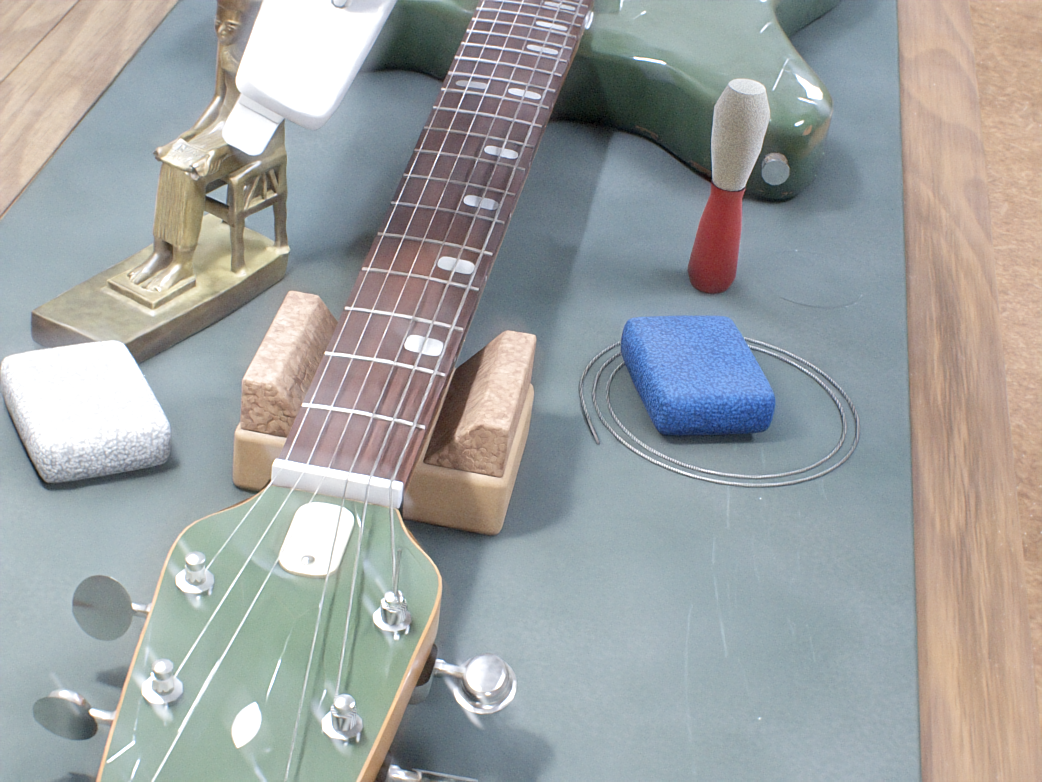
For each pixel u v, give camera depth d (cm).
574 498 74.3
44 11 107.7
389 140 97.6
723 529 73.8
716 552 72.6
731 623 69.2
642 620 68.8
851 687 67.1
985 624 72.2
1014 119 337.3
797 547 73.4
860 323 87.9
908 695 67.1
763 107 84.0
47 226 86.7
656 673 66.5
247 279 82.5
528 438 77.3
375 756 55.8
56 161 91.8
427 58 103.6
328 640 58.8
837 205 97.4
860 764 64.0
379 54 103.4
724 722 64.9
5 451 72.6
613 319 85.7
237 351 80.1
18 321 80.0
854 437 80.1
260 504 63.3
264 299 83.7
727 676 66.8
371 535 62.7
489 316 84.7
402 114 100.3
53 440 70.0
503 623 67.8
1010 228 302.5
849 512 75.7
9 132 95.4
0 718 61.1
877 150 103.3
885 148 103.7
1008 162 322.5
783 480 77.0
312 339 73.4
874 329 87.6
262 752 55.1
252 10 77.6
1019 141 329.9
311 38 68.6
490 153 85.0
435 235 78.4
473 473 70.4
